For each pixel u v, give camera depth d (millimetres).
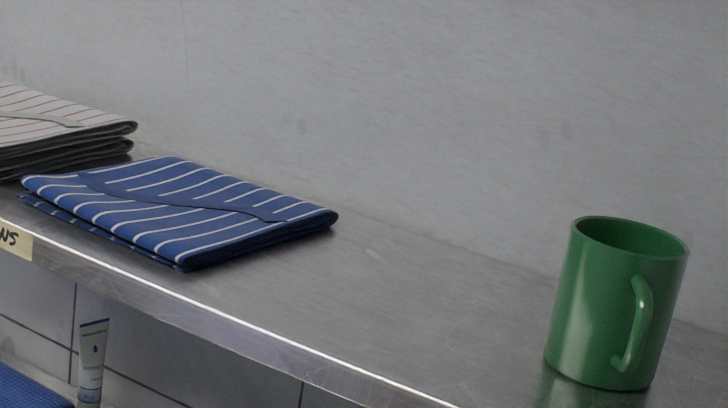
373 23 964
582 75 879
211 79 1060
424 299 821
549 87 894
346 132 996
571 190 900
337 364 696
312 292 798
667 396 720
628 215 879
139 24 1093
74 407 1124
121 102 1121
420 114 956
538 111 903
